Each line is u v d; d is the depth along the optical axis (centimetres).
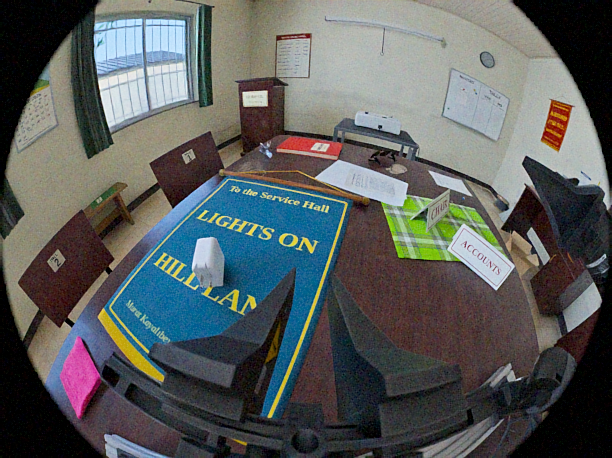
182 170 73.1
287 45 232.3
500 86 141.5
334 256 38.4
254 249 38.8
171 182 68.2
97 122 83.8
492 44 99.0
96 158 101.0
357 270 36.1
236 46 214.4
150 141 162.0
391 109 261.9
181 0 75.1
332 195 53.2
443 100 214.1
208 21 127.9
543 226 115.6
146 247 36.5
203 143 82.7
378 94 252.9
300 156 76.9
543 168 6.5
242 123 232.2
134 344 19.9
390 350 5.3
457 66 163.5
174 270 32.9
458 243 37.5
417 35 154.1
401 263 37.5
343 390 6.1
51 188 57.4
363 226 45.8
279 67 265.1
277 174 63.8
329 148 80.9
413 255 38.7
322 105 296.8
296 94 295.1
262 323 6.6
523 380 8.0
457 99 199.9
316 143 85.4
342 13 169.7
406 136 108.8
